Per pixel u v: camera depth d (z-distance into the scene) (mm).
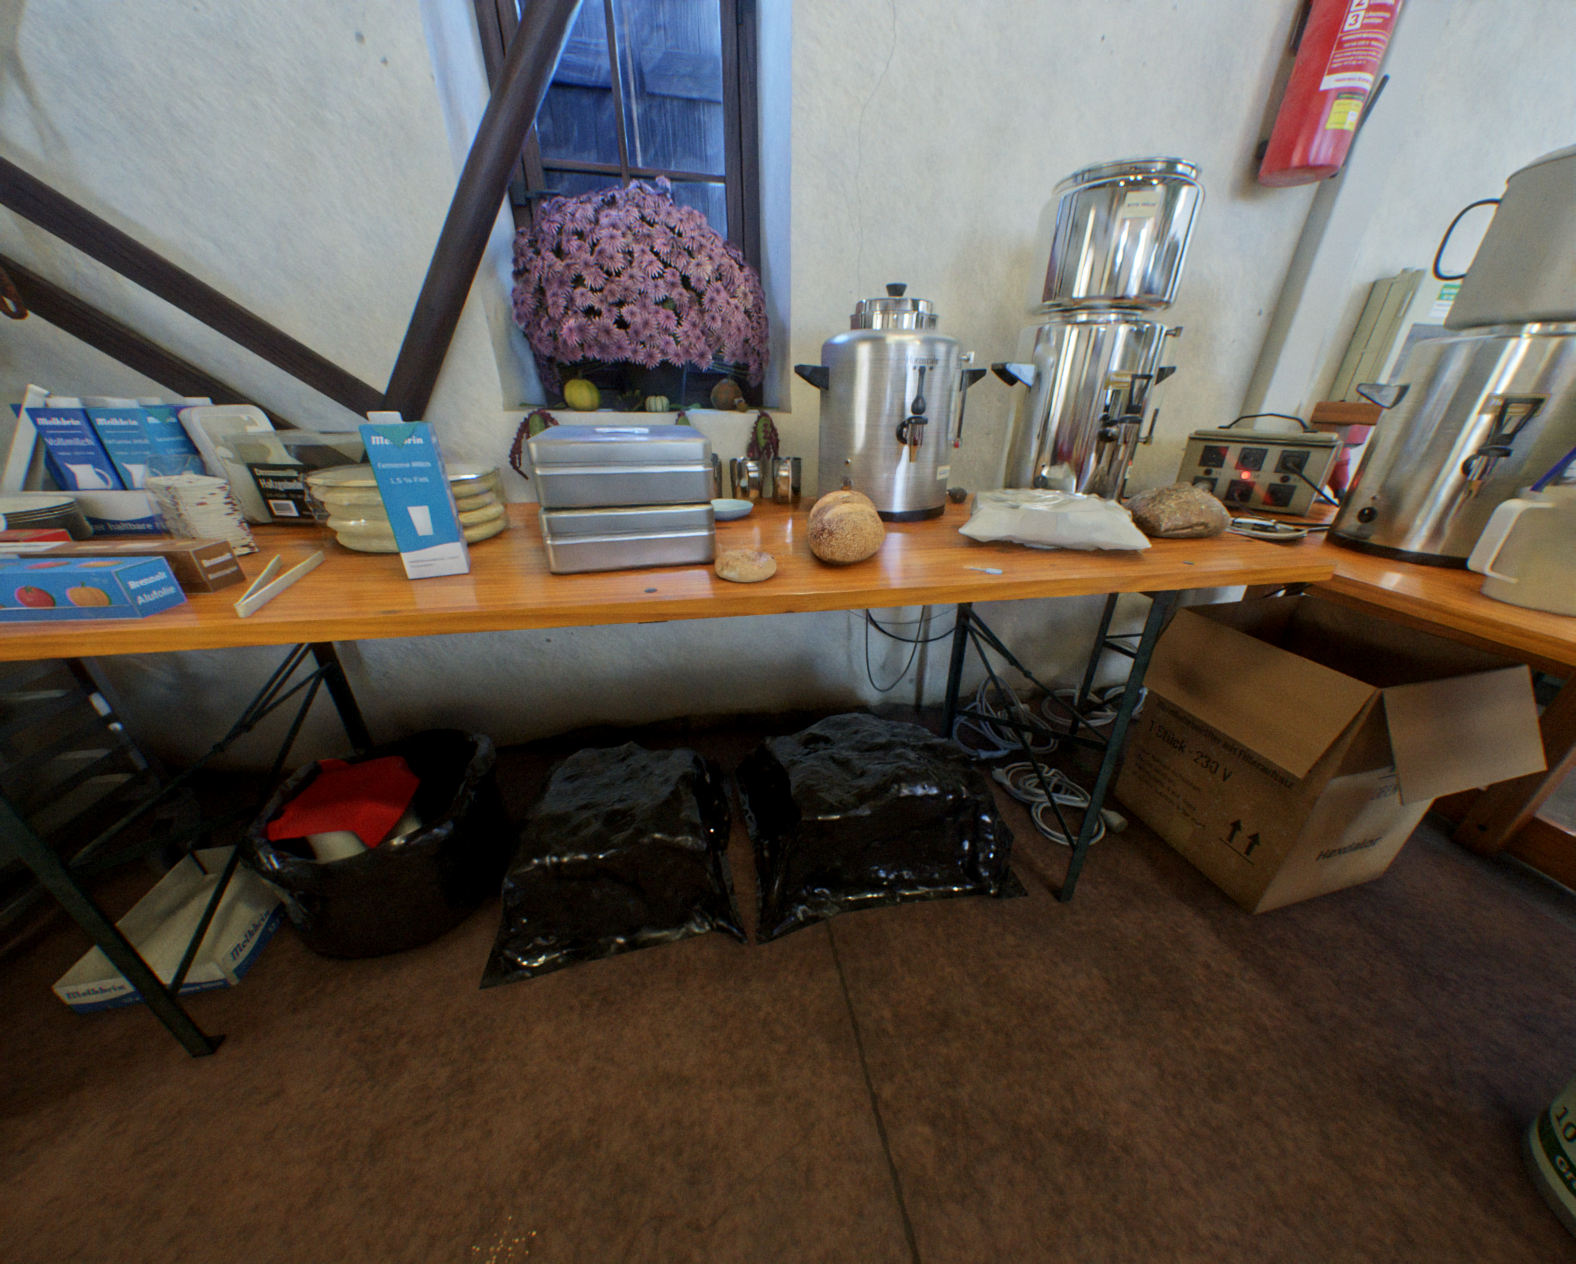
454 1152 785
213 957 1041
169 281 959
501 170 995
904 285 1019
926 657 1799
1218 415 1620
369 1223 717
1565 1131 740
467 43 1141
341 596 668
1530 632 708
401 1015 953
